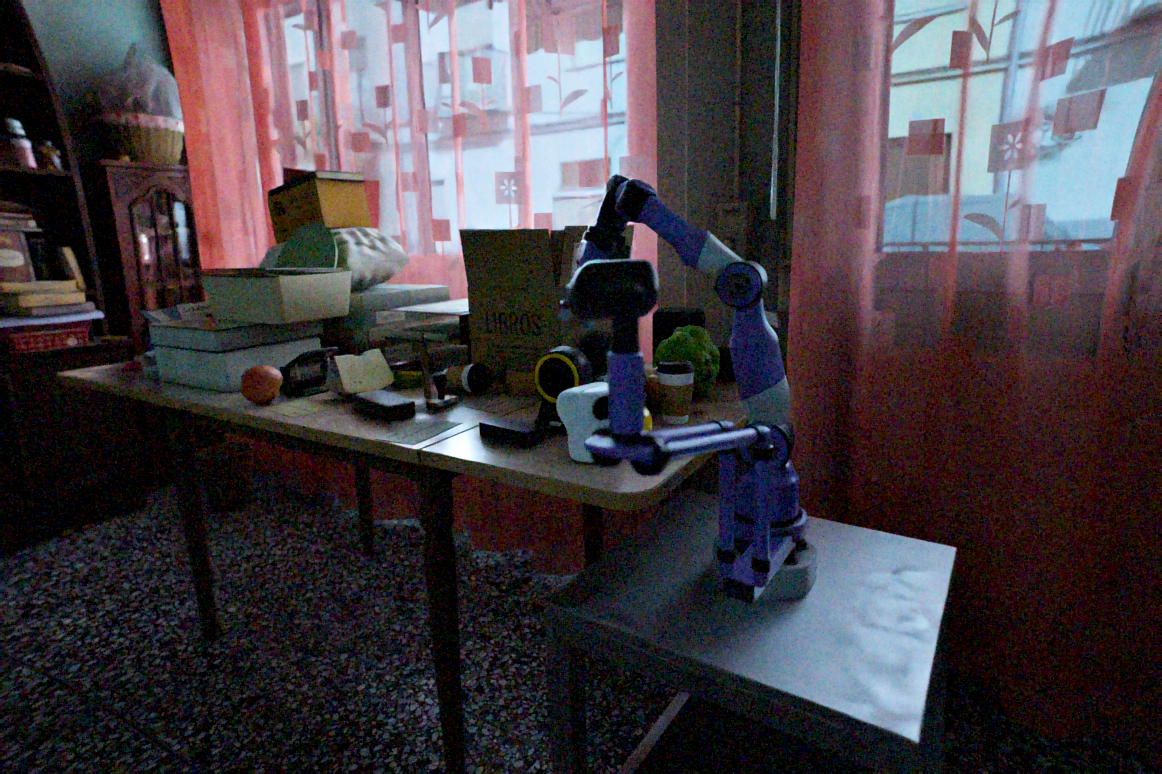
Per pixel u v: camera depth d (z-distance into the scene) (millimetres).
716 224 1730
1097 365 1220
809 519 1144
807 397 1567
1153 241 1284
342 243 1750
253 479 2997
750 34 1648
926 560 991
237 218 2735
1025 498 1300
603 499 841
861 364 1474
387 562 2187
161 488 2914
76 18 2792
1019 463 1304
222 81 2626
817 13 1419
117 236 2718
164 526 2516
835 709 690
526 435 1001
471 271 1469
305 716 1483
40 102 2542
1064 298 1208
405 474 1188
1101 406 1255
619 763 1327
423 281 2143
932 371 1367
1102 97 1144
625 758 1340
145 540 2401
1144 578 1315
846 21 1418
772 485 896
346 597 1980
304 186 1788
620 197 940
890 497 1428
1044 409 1253
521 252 1377
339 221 1817
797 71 1571
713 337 1837
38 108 2561
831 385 1553
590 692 1539
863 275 1453
